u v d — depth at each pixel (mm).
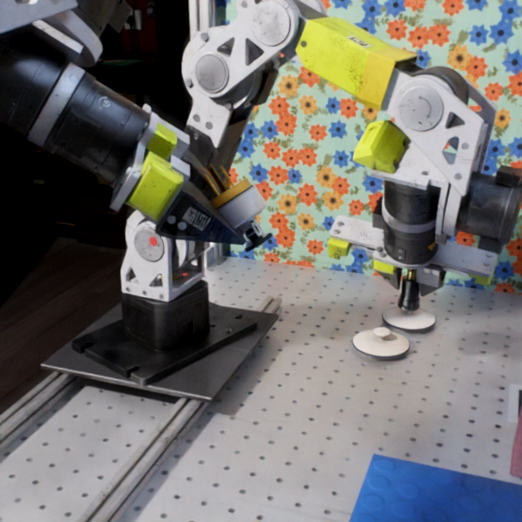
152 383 760
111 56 3470
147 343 815
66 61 480
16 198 3578
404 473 657
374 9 967
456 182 608
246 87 676
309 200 1090
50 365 795
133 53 3535
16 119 452
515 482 651
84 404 771
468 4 926
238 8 643
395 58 612
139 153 444
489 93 953
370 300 1011
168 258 768
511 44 924
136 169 416
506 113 954
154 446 669
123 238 3426
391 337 882
